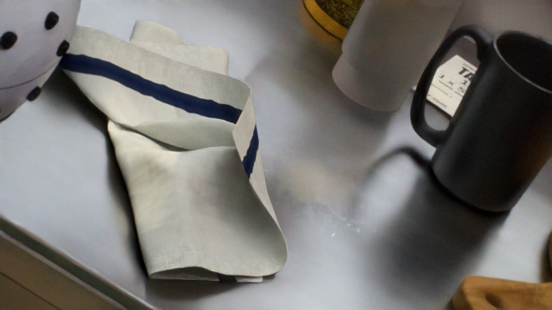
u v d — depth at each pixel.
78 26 1.043
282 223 1.021
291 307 0.951
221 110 1.055
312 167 1.095
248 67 1.175
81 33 1.041
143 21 1.147
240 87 1.044
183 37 1.171
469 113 1.115
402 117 1.211
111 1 1.171
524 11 1.348
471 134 1.114
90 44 1.039
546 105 1.078
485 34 1.128
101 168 0.988
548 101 1.076
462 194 1.134
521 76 1.074
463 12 1.370
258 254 0.978
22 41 0.474
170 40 1.136
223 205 0.985
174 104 1.055
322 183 1.083
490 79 1.095
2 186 0.931
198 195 0.954
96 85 1.033
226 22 1.219
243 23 1.230
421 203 1.116
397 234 1.069
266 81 1.168
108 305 0.907
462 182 1.130
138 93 1.048
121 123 1.023
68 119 1.018
